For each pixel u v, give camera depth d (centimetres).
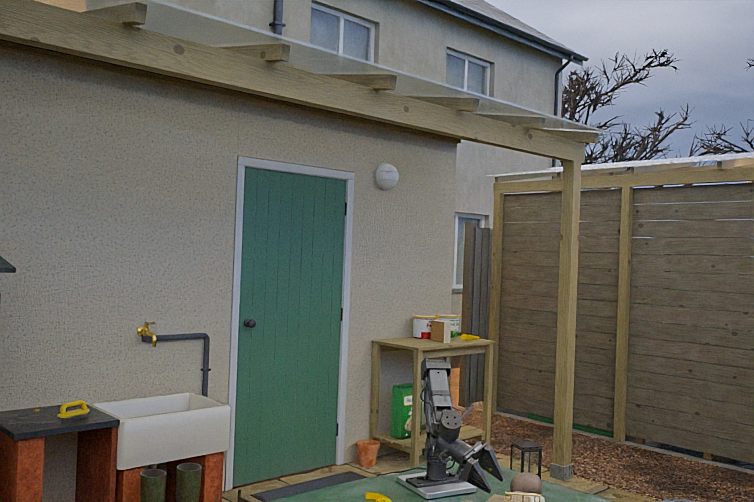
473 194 1120.4
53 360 359.1
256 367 443.7
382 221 515.3
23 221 348.2
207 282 418.4
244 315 437.0
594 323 608.1
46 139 354.9
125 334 384.7
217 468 372.7
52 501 360.0
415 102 370.5
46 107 354.7
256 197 441.6
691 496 450.0
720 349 531.3
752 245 517.4
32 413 339.6
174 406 398.2
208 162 417.4
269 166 446.0
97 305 374.0
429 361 233.4
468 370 698.7
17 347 347.4
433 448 220.3
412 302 538.4
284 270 457.0
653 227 572.7
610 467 507.7
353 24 977.9
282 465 458.7
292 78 316.1
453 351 505.9
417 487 217.7
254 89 302.5
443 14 1064.3
